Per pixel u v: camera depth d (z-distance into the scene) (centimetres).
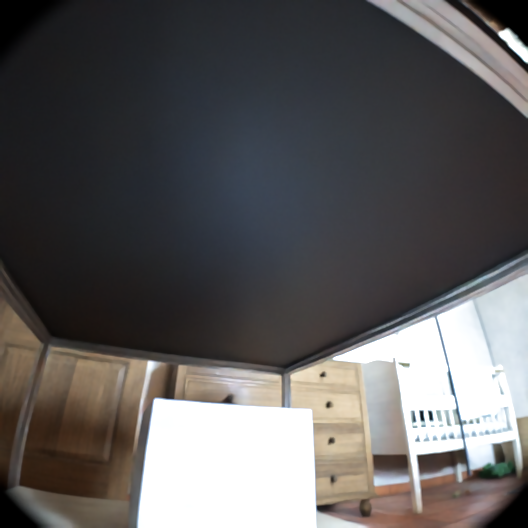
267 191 39.0
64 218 44.0
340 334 88.5
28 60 23.6
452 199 39.2
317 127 30.8
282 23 22.4
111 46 23.6
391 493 215.6
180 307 72.9
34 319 80.8
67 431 154.5
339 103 28.4
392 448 181.8
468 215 41.8
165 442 44.1
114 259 54.2
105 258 53.9
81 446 153.5
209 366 115.6
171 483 41.6
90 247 50.9
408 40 22.8
